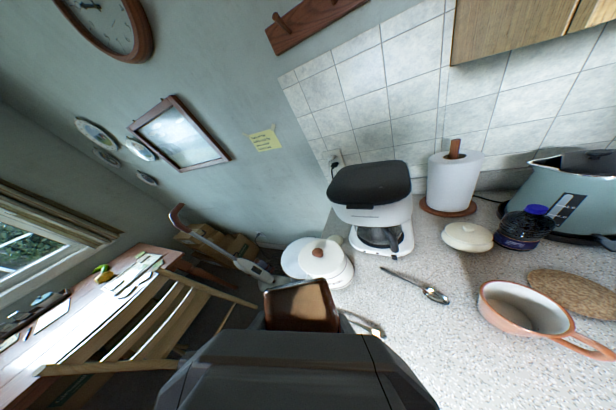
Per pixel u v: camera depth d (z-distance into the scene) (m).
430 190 0.481
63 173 1.201
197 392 0.059
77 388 0.990
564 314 0.212
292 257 0.861
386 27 0.337
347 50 0.381
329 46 0.390
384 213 0.309
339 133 0.541
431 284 0.353
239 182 0.957
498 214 0.434
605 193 0.270
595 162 0.277
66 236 1.125
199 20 0.425
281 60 0.439
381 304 0.350
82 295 0.986
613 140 0.366
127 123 0.842
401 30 0.334
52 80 0.760
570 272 0.300
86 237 1.213
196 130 0.703
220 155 0.784
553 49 0.298
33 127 1.123
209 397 0.058
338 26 0.360
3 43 0.677
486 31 0.231
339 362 0.072
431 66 0.361
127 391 0.999
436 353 0.267
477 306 0.294
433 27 0.319
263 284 1.327
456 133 0.444
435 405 0.065
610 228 0.299
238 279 1.498
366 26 0.348
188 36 0.460
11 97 0.977
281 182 0.841
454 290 0.331
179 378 0.070
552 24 0.148
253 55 0.449
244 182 0.941
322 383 0.064
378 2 0.320
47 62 0.686
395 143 0.512
